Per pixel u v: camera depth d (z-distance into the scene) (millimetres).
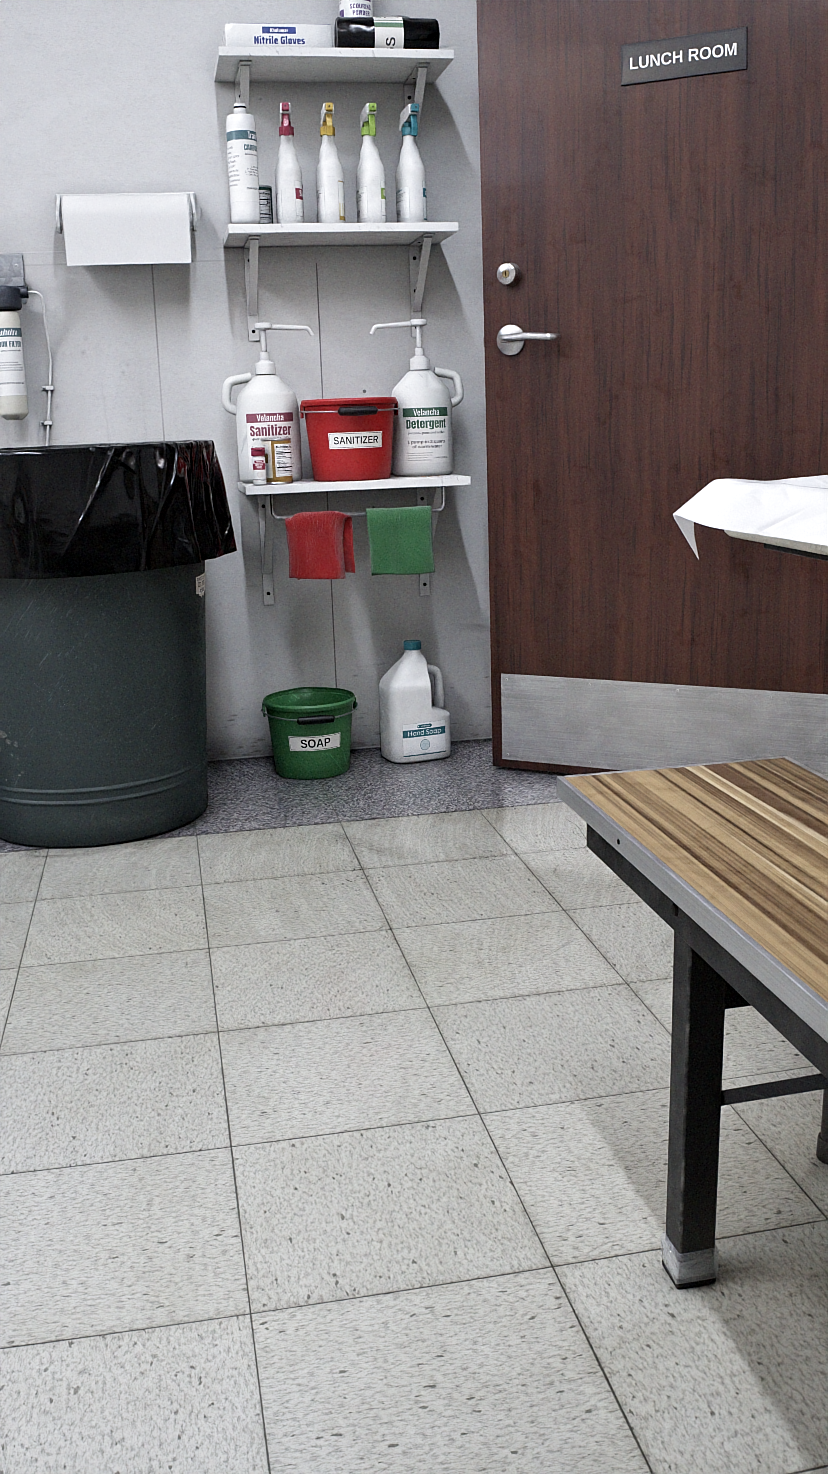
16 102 2808
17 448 2884
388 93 2957
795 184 2467
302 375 3074
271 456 2863
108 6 2796
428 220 3044
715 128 2509
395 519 2930
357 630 3249
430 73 2877
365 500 3175
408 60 2764
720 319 2595
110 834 2606
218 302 2996
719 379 2625
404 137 2877
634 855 1187
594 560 2842
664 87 2534
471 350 3138
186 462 2493
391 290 3067
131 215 2784
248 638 3200
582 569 2860
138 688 2554
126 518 2390
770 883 1074
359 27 2729
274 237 2851
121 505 2382
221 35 2857
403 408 2995
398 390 3001
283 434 2943
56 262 2905
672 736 2855
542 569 2903
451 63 2967
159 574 2532
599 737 2936
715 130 2510
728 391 2622
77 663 2488
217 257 2972
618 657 2870
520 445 2857
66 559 2368
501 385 2844
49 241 2892
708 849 1163
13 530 2380
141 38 2826
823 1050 887
